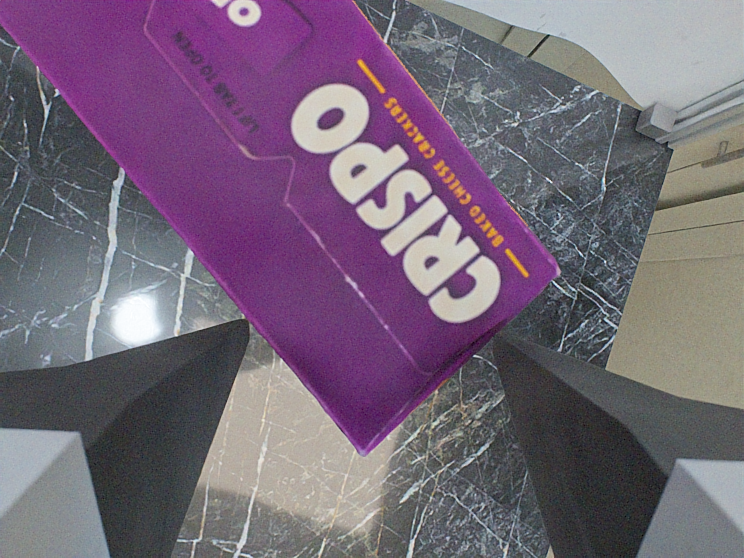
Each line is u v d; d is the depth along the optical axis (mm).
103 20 79
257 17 83
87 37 78
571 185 324
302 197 82
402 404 84
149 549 59
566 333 319
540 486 77
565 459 68
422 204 86
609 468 56
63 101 273
